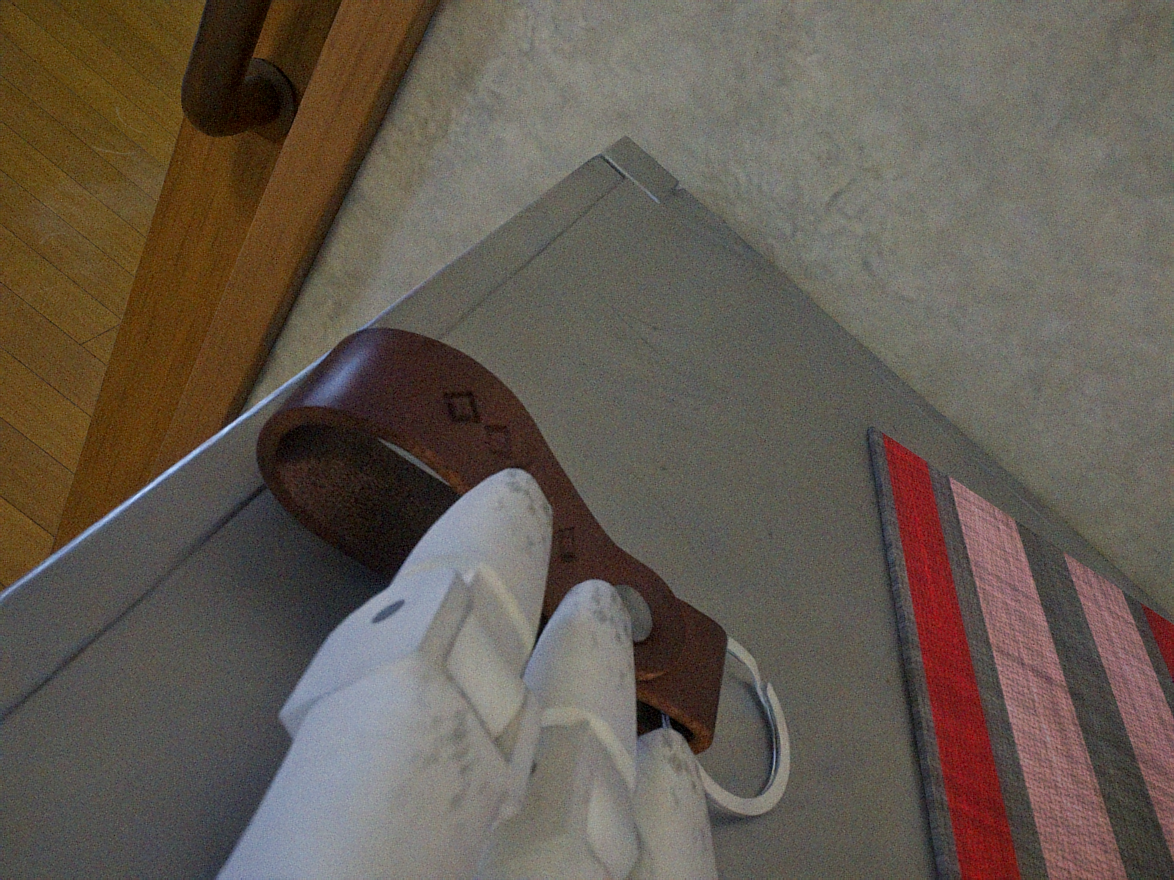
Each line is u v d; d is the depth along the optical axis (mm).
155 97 1504
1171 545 293
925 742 171
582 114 284
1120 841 190
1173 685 254
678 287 230
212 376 396
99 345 1155
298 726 57
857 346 275
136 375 506
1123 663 244
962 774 172
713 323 229
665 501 173
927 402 281
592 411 177
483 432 115
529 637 75
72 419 1073
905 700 179
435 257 334
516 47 280
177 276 452
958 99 245
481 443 114
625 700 91
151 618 104
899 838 154
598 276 210
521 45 279
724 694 151
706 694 133
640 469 175
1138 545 298
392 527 128
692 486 181
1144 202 243
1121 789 203
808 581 185
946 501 241
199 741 99
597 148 289
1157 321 258
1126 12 222
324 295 363
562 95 283
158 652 102
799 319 262
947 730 178
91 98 1416
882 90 250
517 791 59
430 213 324
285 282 351
